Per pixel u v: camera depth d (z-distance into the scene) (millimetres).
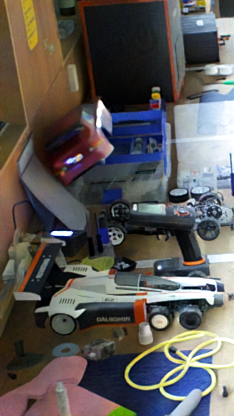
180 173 3177
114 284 2312
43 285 2257
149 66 3796
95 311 2282
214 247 2664
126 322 2290
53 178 2901
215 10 8250
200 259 2515
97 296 2314
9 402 2045
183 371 2088
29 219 2818
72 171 2896
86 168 2897
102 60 3792
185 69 4286
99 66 3804
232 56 4423
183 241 2484
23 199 2763
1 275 2479
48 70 3223
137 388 2070
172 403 2011
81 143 2864
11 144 2708
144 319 2286
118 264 2590
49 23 3291
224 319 2311
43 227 2845
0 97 2810
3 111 2828
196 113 3723
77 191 2996
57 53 3393
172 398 2021
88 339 2276
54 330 2291
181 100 3886
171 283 2335
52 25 3339
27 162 2800
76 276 2340
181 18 4550
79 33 3844
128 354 2195
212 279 2489
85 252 2697
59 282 2341
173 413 1927
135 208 2443
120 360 2174
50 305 2268
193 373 2105
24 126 2843
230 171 3091
